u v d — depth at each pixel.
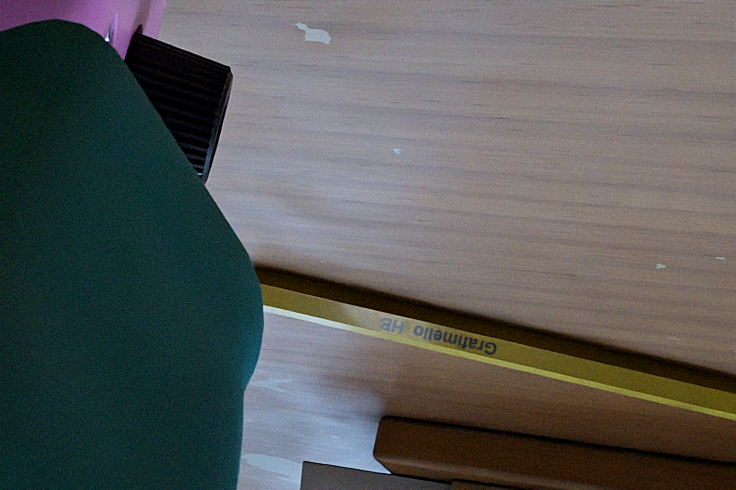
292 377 0.341
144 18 0.122
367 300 0.262
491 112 0.178
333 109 0.188
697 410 0.265
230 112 0.196
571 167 0.189
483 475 0.345
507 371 0.294
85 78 0.063
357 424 0.377
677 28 0.149
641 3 0.146
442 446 0.350
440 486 0.361
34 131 0.057
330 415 0.374
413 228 0.225
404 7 0.158
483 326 0.263
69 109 0.060
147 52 0.117
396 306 0.262
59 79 0.061
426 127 0.187
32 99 0.059
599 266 0.223
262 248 0.251
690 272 0.217
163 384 0.057
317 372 0.331
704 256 0.209
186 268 0.065
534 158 0.189
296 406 0.372
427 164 0.199
